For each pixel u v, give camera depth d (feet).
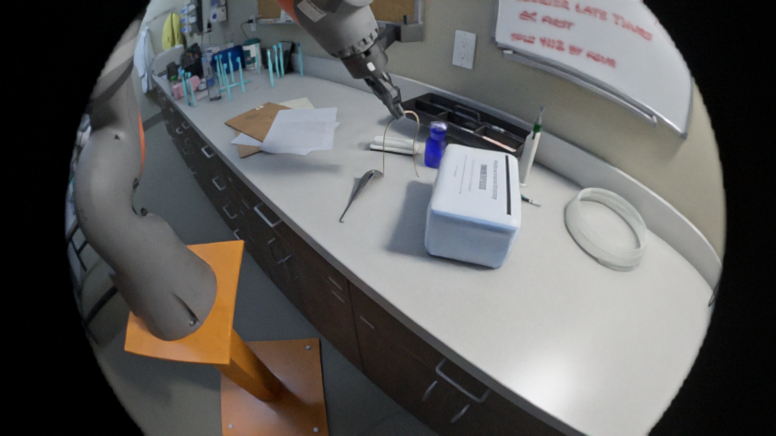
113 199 0.974
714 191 1.285
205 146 3.430
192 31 7.862
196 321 1.706
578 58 1.871
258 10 4.403
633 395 1.067
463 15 2.385
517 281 1.705
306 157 2.579
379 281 1.692
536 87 2.340
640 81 1.554
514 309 1.567
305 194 2.214
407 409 3.175
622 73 1.648
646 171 1.924
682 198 1.697
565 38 1.847
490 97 2.726
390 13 2.844
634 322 1.433
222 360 1.578
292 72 4.543
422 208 2.140
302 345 4.123
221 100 3.773
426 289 1.662
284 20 3.825
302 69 4.245
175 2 7.139
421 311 1.561
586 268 1.770
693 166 1.473
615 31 1.470
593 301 1.579
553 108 2.333
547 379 1.254
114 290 3.566
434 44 2.793
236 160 2.556
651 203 1.949
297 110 3.271
